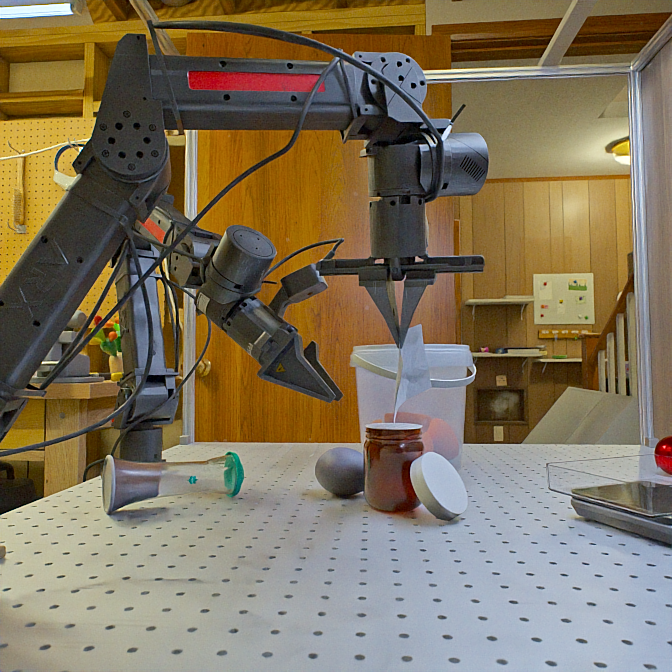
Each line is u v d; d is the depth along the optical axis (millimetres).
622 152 3633
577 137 3572
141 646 308
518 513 587
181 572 420
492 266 4321
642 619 339
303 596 375
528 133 3509
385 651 301
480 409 4361
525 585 392
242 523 552
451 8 1893
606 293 4238
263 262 600
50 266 429
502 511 595
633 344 2762
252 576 411
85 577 410
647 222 1106
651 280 1092
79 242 436
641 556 452
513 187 4342
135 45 440
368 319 1774
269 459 943
